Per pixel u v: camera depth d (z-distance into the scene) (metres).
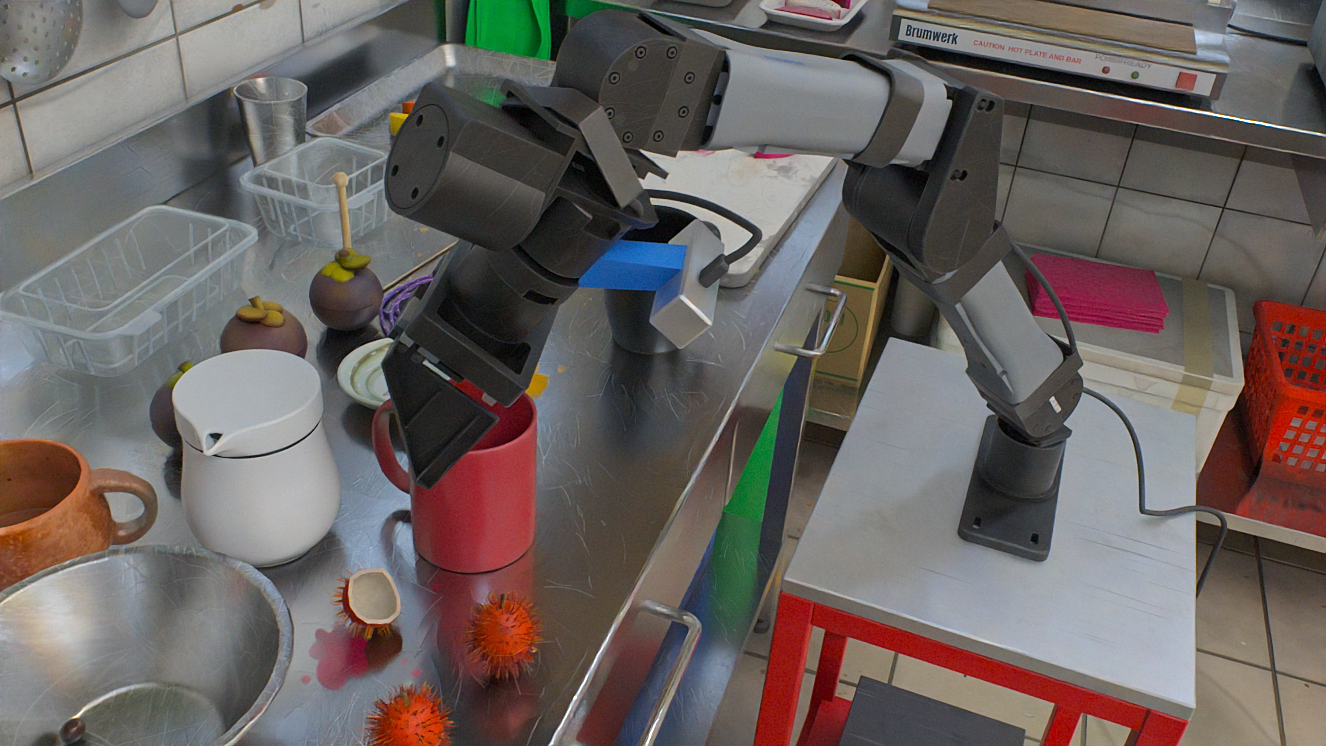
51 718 0.613
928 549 0.966
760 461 1.910
